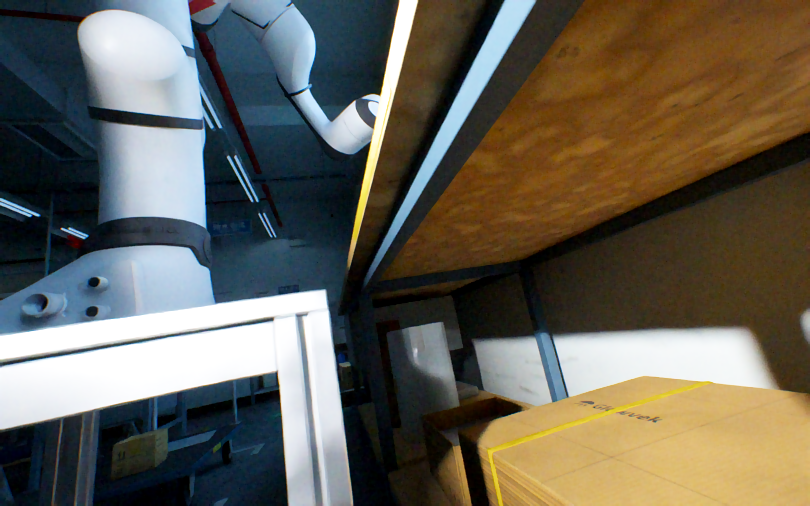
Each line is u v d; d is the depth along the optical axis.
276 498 1.434
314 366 0.239
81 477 0.492
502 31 0.189
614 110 0.346
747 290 0.687
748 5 0.245
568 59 0.260
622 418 0.467
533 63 0.203
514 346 1.575
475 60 0.222
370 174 0.398
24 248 4.852
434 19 0.204
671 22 0.245
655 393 0.548
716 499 0.273
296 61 0.720
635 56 0.272
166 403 3.098
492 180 0.468
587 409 0.530
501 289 1.633
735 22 0.259
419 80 0.253
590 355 1.116
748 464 0.313
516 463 0.391
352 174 5.550
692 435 0.384
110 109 0.387
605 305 1.032
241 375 0.226
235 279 5.572
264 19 0.669
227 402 5.057
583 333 1.135
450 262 1.042
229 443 2.092
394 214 0.500
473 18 0.209
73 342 0.206
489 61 0.206
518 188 0.518
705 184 0.652
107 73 0.372
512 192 0.530
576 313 1.157
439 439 0.773
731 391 0.501
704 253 0.752
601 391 0.613
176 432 3.570
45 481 0.477
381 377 1.041
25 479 2.893
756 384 0.694
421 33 0.212
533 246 1.041
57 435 0.493
